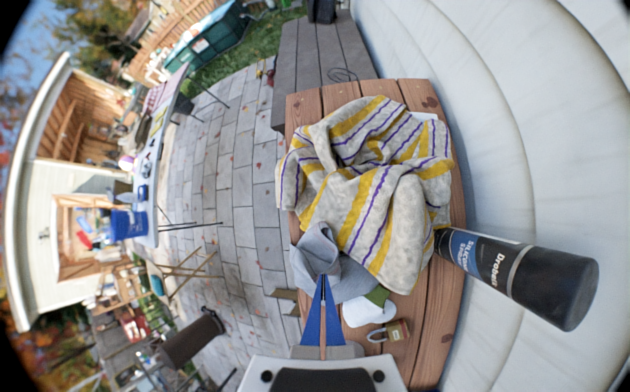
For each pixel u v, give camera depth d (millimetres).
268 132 1294
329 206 215
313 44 605
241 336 1175
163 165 1756
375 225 169
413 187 139
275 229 1187
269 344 1095
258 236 1213
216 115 1512
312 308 102
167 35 1422
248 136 1342
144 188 593
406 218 136
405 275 130
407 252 131
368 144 217
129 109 930
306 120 289
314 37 612
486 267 93
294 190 228
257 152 1296
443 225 208
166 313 1295
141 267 1691
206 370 1268
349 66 546
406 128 238
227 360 1185
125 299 914
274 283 1146
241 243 1245
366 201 180
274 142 1267
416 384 171
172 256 1518
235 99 1466
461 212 214
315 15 590
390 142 241
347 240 208
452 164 170
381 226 167
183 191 1522
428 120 217
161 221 1642
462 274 199
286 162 227
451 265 207
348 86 280
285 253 1151
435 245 205
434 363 175
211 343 1261
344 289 224
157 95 785
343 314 230
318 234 198
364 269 233
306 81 578
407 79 256
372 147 217
